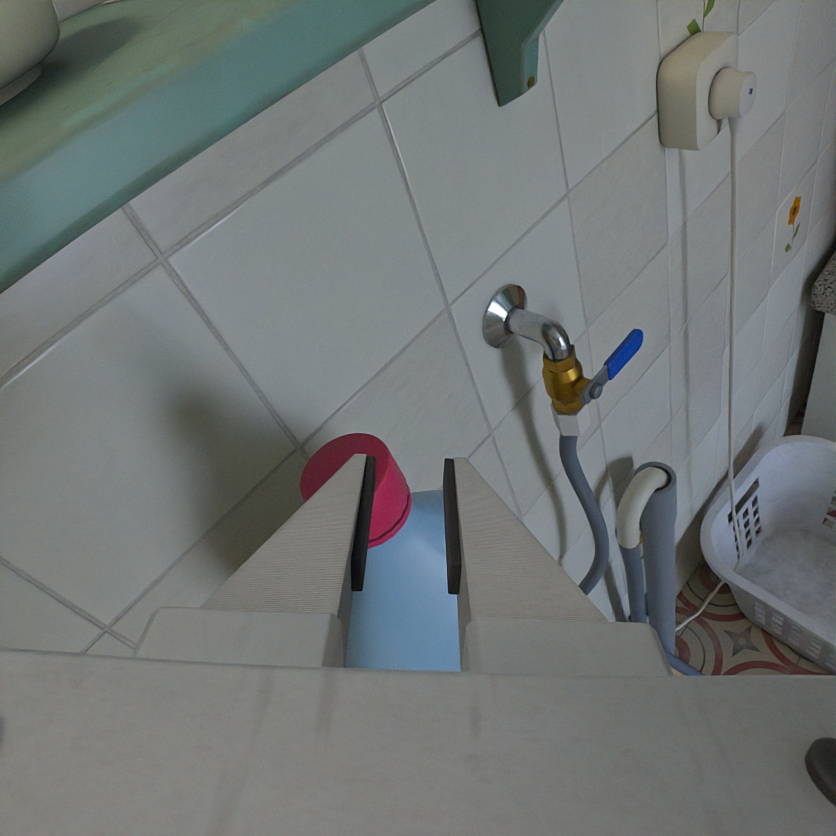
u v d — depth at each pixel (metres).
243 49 0.117
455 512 0.116
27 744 0.054
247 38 0.116
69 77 0.132
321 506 0.112
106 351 0.288
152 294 0.293
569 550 0.777
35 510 0.290
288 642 0.078
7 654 0.062
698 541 1.232
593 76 0.465
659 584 0.924
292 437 0.388
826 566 1.220
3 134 0.111
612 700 0.061
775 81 0.703
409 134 0.365
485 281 0.465
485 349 0.497
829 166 0.968
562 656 0.078
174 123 0.113
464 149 0.400
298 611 0.084
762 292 0.942
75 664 0.061
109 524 0.321
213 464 0.353
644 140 0.548
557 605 0.090
